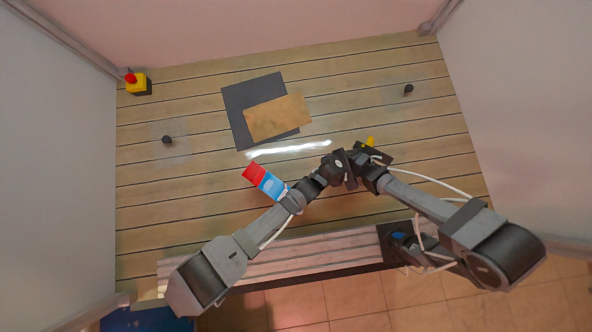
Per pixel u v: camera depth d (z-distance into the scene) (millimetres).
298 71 860
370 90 839
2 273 451
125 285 714
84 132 690
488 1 654
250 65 868
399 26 855
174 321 1072
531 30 558
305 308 1341
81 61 718
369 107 825
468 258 313
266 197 764
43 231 536
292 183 773
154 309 949
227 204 761
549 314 1313
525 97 596
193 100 842
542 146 574
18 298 469
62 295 556
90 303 624
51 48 625
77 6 587
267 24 748
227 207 759
